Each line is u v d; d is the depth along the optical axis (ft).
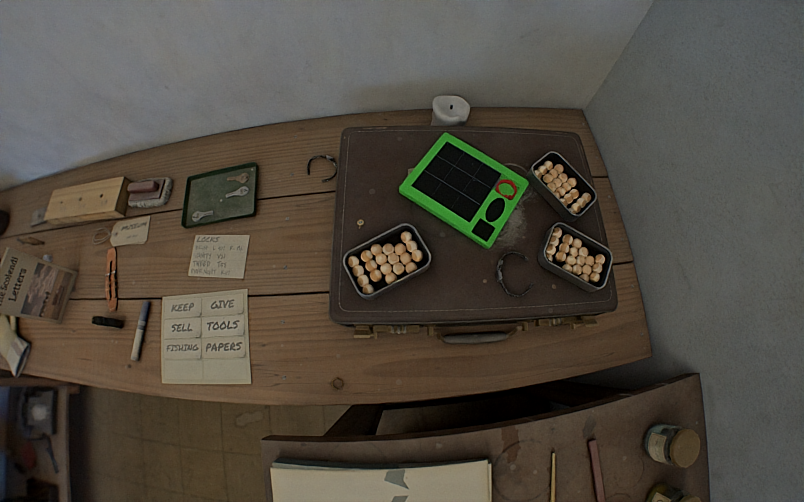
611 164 2.012
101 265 1.856
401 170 1.658
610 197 1.946
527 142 1.712
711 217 1.196
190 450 3.527
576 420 1.221
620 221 1.888
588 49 1.668
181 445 3.544
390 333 1.701
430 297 1.439
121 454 3.426
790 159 0.750
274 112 2.106
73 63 1.289
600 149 2.119
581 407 1.280
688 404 1.191
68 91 1.456
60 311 1.695
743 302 1.012
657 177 1.568
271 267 1.835
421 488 1.092
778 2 0.640
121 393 3.756
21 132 1.619
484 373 1.615
